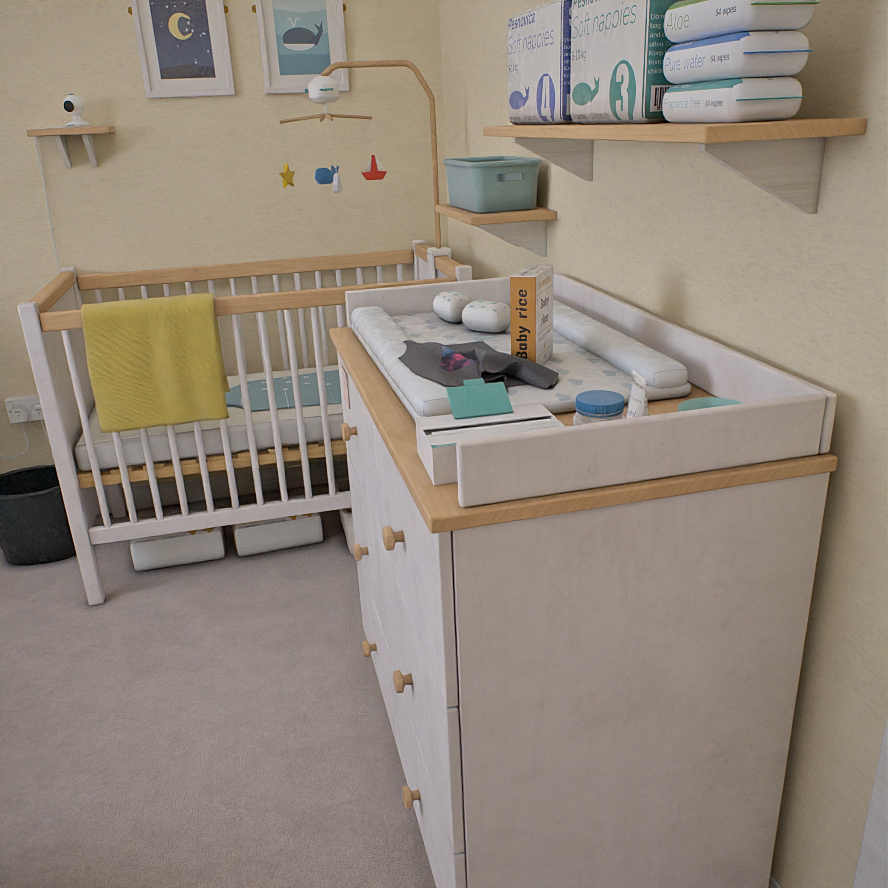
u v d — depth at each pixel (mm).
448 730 1112
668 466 1041
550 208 2027
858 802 1176
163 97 2654
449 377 1330
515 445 976
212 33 2625
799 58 965
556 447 991
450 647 1063
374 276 3037
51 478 2879
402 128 2876
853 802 1187
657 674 1164
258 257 2911
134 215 2764
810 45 1072
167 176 2746
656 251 1539
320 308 2977
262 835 1665
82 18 2530
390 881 1552
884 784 1098
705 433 1037
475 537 1008
